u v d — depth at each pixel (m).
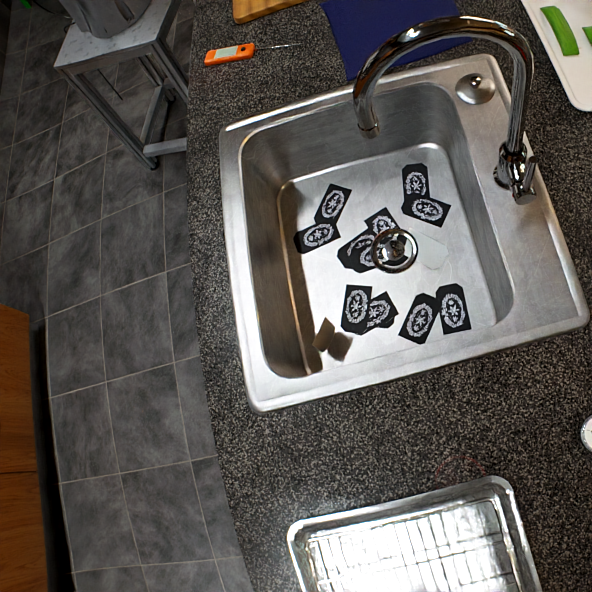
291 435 0.714
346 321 0.935
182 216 1.797
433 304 0.945
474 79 0.848
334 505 0.688
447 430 0.719
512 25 0.922
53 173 1.875
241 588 1.432
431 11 0.930
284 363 0.818
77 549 1.427
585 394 0.734
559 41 0.894
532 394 0.734
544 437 0.717
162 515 1.489
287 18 0.936
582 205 0.815
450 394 0.733
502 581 0.659
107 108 1.452
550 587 0.657
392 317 0.938
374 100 0.884
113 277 1.729
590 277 0.782
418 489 0.696
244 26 0.934
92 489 1.497
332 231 0.984
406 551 0.670
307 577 0.642
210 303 0.768
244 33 0.928
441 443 0.714
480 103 0.861
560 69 0.868
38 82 2.044
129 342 1.659
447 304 0.946
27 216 1.814
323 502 0.689
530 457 0.709
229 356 0.745
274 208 0.980
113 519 1.471
